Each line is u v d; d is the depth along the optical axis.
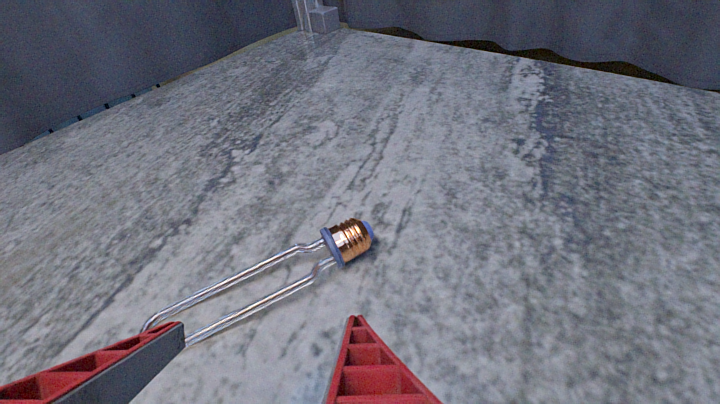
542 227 0.273
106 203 0.375
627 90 0.400
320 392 0.207
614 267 0.240
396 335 0.226
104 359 0.104
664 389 0.183
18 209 0.391
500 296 0.236
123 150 0.457
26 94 0.510
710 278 0.224
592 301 0.224
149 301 0.272
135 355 0.104
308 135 0.420
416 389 0.077
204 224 0.329
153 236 0.326
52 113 0.541
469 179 0.325
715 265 0.230
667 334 0.203
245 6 0.677
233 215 0.333
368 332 0.111
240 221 0.325
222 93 0.547
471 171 0.333
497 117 0.394
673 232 0.253
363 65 0.551
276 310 0.251
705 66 0.370
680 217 0.262
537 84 0.436
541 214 0.283
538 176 0.316
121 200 0.375
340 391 0.081
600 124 0.359
